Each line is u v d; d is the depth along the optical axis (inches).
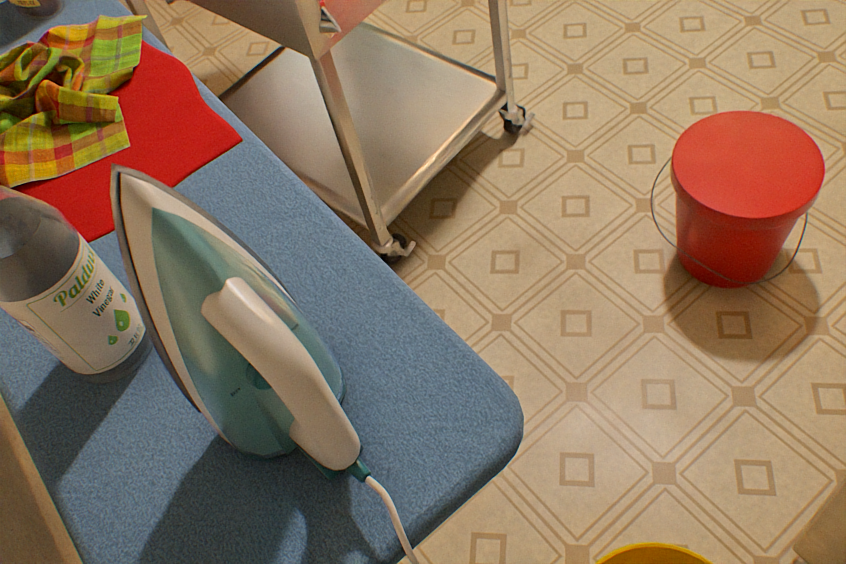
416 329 27.47
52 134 36.71
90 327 25.65
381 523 23.63
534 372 63.31
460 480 24.05
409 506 23.81
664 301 65.32
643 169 73.99
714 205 56.37
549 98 81.48
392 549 23.20
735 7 85.38
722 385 60.24
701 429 58.47
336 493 24.40
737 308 63.91
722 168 58.26
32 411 27.90
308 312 28.60
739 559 52.83
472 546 56.00
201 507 24.80
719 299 64.65
